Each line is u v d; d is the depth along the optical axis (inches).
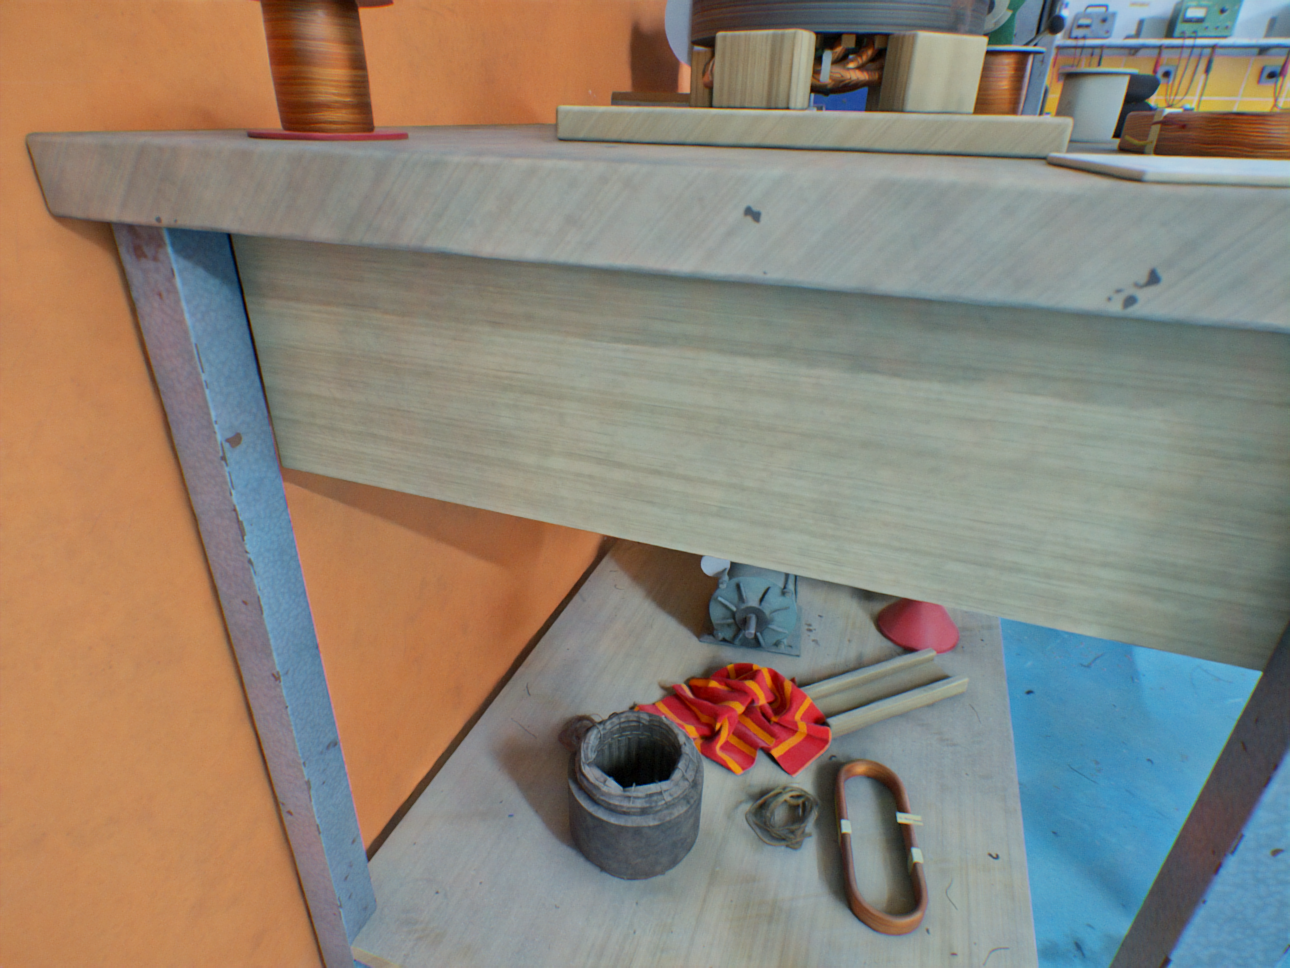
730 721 35.26
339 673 26.84
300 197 12.87
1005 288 9.70
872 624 43.63
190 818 21.58
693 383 14.35
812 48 15.45
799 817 31.55
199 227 13.95
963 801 32.48
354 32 14.41
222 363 17.16
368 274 15.88
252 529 18.86
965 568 14.02
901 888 28.75
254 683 21.30
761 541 15.31
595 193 11.04
